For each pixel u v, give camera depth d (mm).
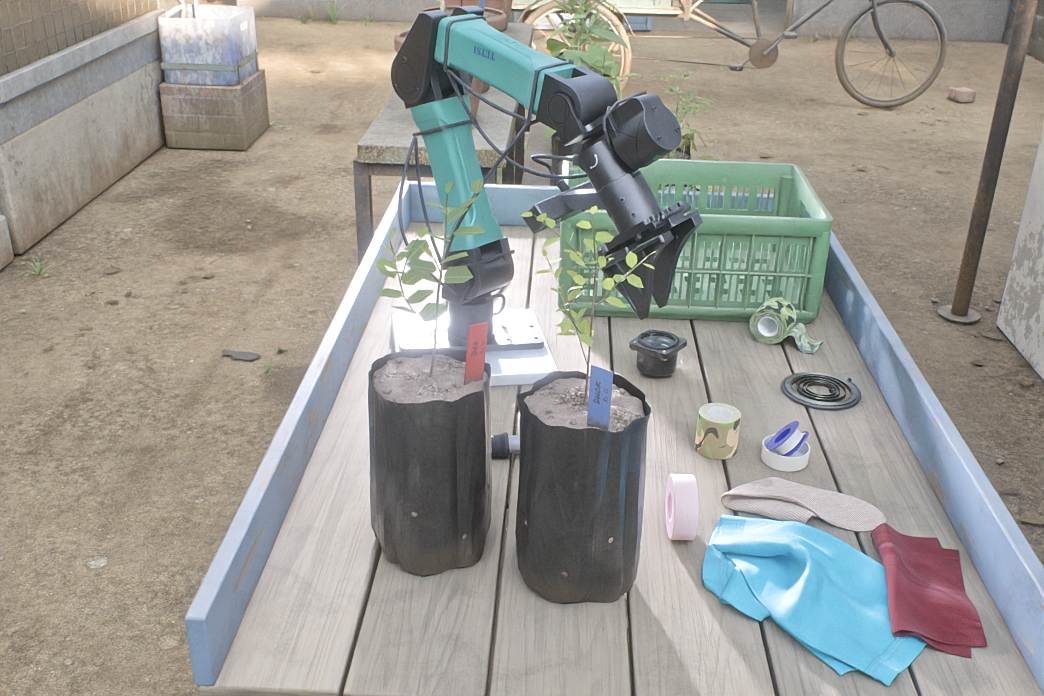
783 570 1074
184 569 2293
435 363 1064
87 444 2736
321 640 985
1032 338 3284
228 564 961
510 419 1362
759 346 1576
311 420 1260
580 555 1002
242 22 5088
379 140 2078
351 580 1064
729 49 7959
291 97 6175
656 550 1124
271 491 1092
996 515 1067
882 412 1408
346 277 3782
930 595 1050
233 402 2952
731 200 1984
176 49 4962
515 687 939
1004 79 3264
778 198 1854
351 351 1488
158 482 2588
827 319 1673
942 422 1233
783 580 1059
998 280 3938
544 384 1036
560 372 1047
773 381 1477
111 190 4568
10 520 2434
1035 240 3289
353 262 3915
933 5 8389
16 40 3745
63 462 2656
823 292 1771
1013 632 1013
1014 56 3224
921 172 5181
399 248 1894
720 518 1168
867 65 7566
